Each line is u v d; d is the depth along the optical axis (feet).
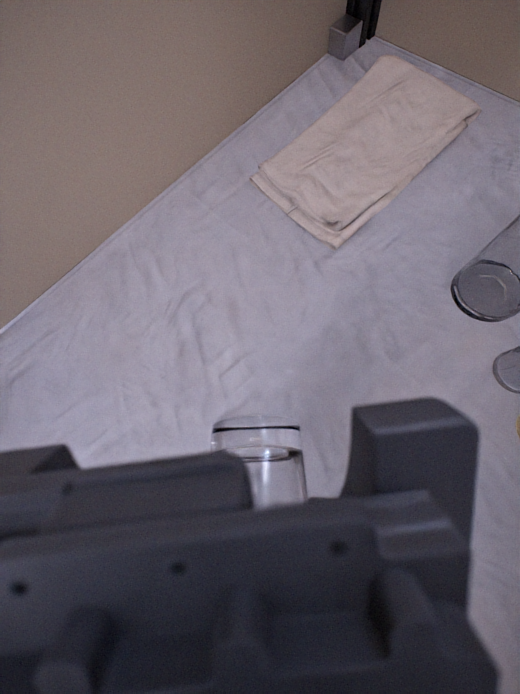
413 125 1.379
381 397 1.086
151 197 1.463
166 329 1.269
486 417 1.025
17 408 1.248
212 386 1.174
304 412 1.103
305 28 1.432
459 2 1.294
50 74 0.912
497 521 0.938
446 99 1.362
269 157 1.470
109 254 1.419
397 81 1.413
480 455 0.995
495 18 1.250
